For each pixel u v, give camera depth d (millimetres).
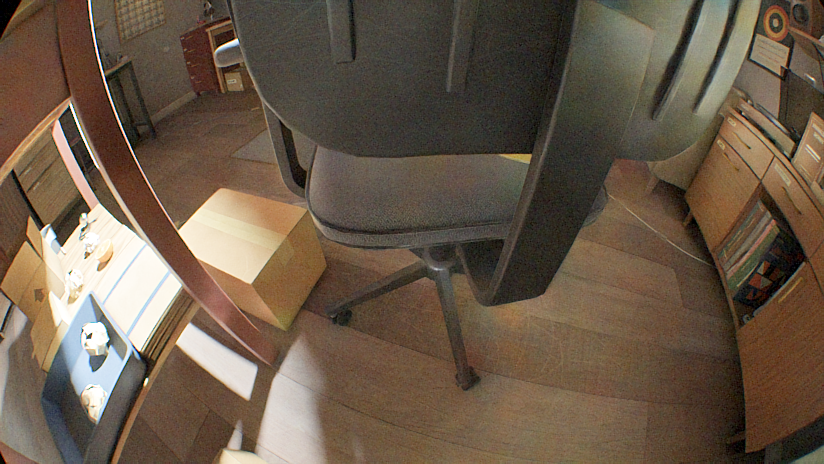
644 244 947
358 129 159
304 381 607
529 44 125
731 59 105
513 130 175
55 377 179
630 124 175
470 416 570
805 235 249
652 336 681
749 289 536
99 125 149
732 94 675
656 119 166
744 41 83
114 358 299
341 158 377
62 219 889
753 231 533
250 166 1216
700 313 718
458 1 101
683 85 140
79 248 466
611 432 510
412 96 147
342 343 682
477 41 123
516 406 583
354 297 659
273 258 577
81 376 243
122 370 245
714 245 737
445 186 340
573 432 526
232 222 633
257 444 485
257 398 561
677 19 94
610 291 799
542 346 685
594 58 117
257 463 411
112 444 189
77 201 1016
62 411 164
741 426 384
